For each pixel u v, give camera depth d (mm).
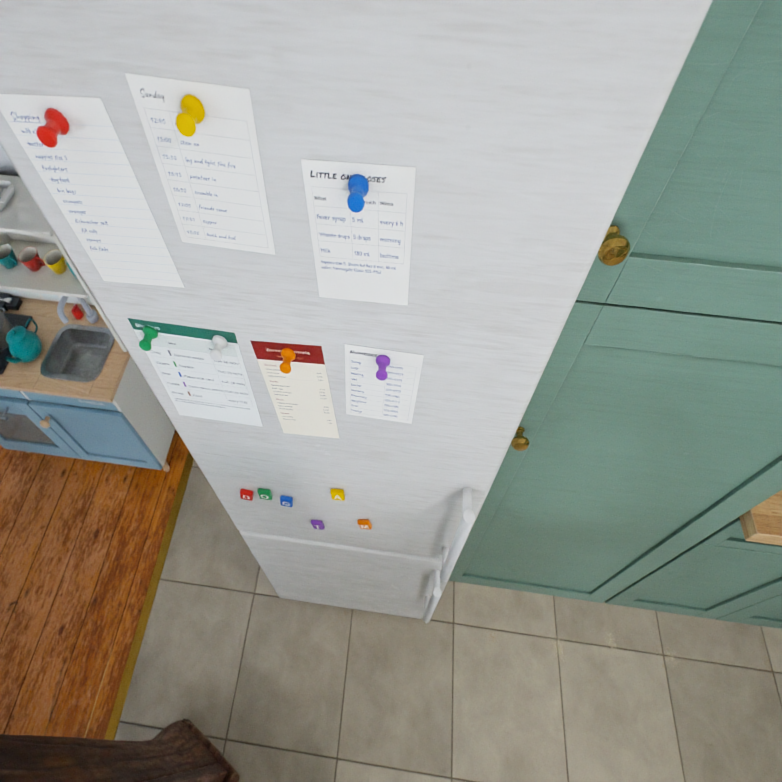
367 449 792
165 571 1843
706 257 565
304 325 573
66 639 1731
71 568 1846
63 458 2057
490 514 1197
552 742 1596
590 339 682
